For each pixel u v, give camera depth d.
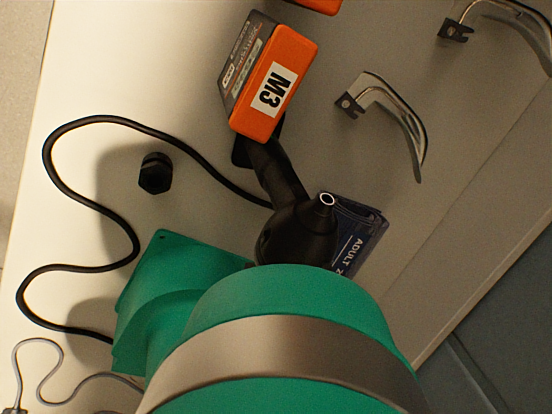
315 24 0.336
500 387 0.392
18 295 0.415
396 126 0.404
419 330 0.467
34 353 0.472
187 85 0.342
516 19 0.352
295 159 0.401
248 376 0.074
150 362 0.343
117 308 0.453
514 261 0.399
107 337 0.470
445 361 0.454
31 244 0.394
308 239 0.217
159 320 0.372
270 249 0.229
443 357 0.458
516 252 0.392
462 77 0.389
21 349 0.465
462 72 0.386
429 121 0.408
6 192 1.233
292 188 0.256
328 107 0.378
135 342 0.390
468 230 0.444
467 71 0.387
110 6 0.301
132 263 0.430
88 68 0.320
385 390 0.077
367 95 0.374
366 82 0.369
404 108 0.395
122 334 0.381
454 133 0.422
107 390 0.533
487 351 0.414
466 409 0.416
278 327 0.087
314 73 0.358
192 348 0.090
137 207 0.395
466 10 0.347
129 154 0.365
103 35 0.310
